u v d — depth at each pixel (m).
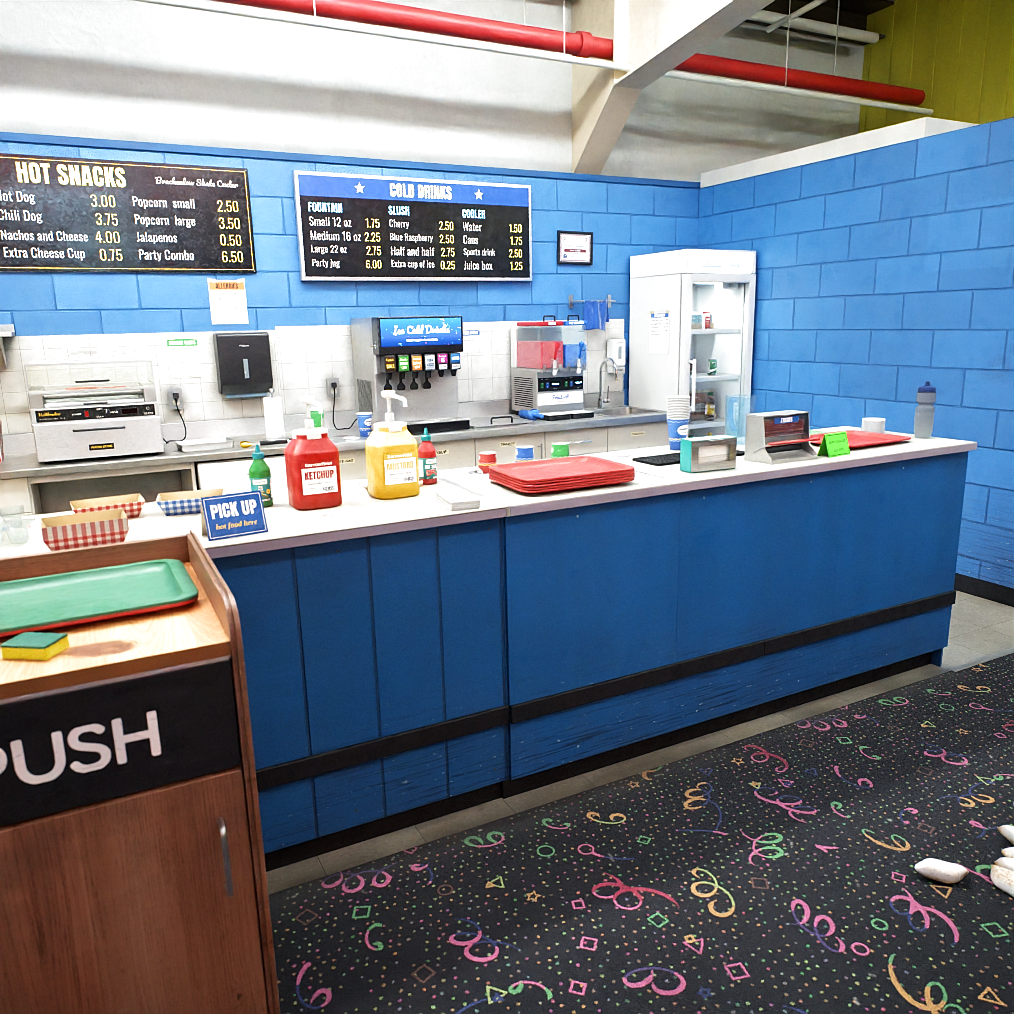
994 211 4.112
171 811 1.367
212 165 4.455
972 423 4.351
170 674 1.325
